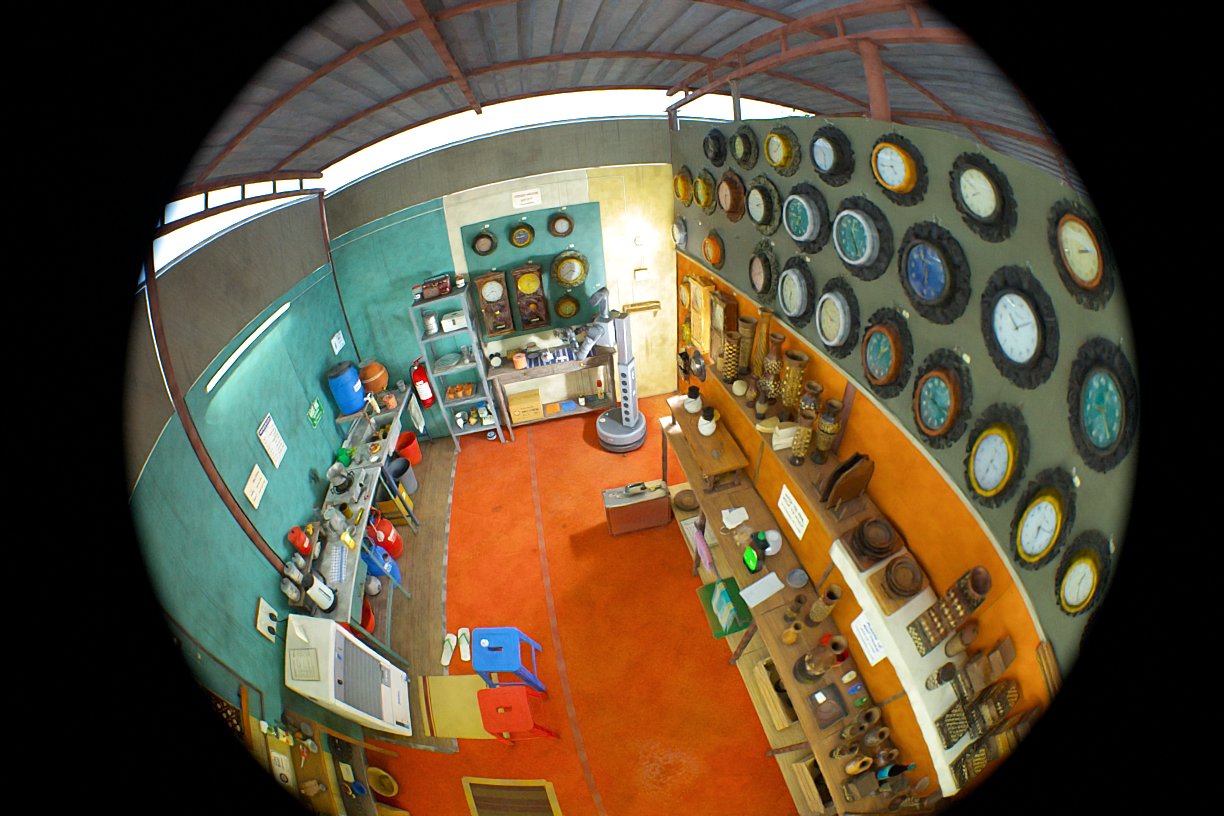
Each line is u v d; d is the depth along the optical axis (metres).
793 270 1.674
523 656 2.063
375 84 1.010
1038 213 0.335
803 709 1.068
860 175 1.070
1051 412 0.495
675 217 3.157
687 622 2.237
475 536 2.862
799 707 1.080
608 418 3.630
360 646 1.423
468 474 3.436
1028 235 0.423
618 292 3.498
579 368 3.506
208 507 0.816
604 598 2.422
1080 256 0.208
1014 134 0.586
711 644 2.090
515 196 2.751
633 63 1.862
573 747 1.548
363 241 2.526
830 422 1.555
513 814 1.059
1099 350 0.229
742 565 1.701
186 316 0.653
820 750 0.875
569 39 1.277
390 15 0.406
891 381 1.227
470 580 2.528
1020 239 0.466
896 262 1.077
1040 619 0.387
